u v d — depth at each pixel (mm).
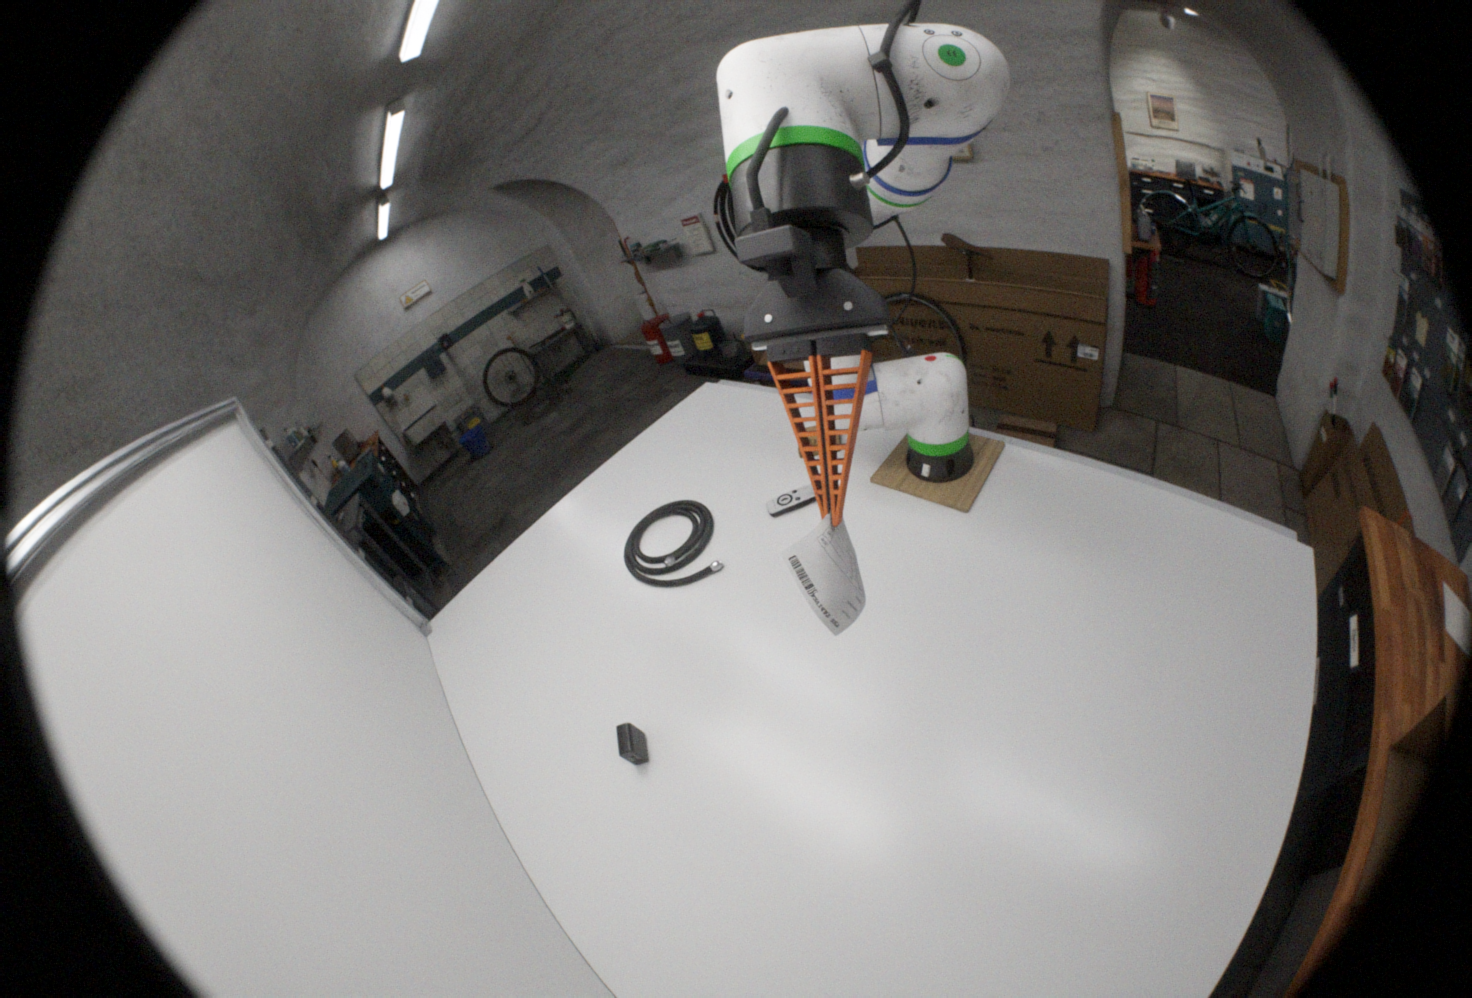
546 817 632
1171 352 2034
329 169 1248
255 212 866
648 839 572
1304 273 823
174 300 557
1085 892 313
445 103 1461
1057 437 1916
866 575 826
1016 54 981
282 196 1016
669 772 654
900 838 478
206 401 1081
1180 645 480
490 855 517
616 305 5233
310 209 1408
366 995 110
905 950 354
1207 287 2434
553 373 5314
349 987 103
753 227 242
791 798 571
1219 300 2243
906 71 208
